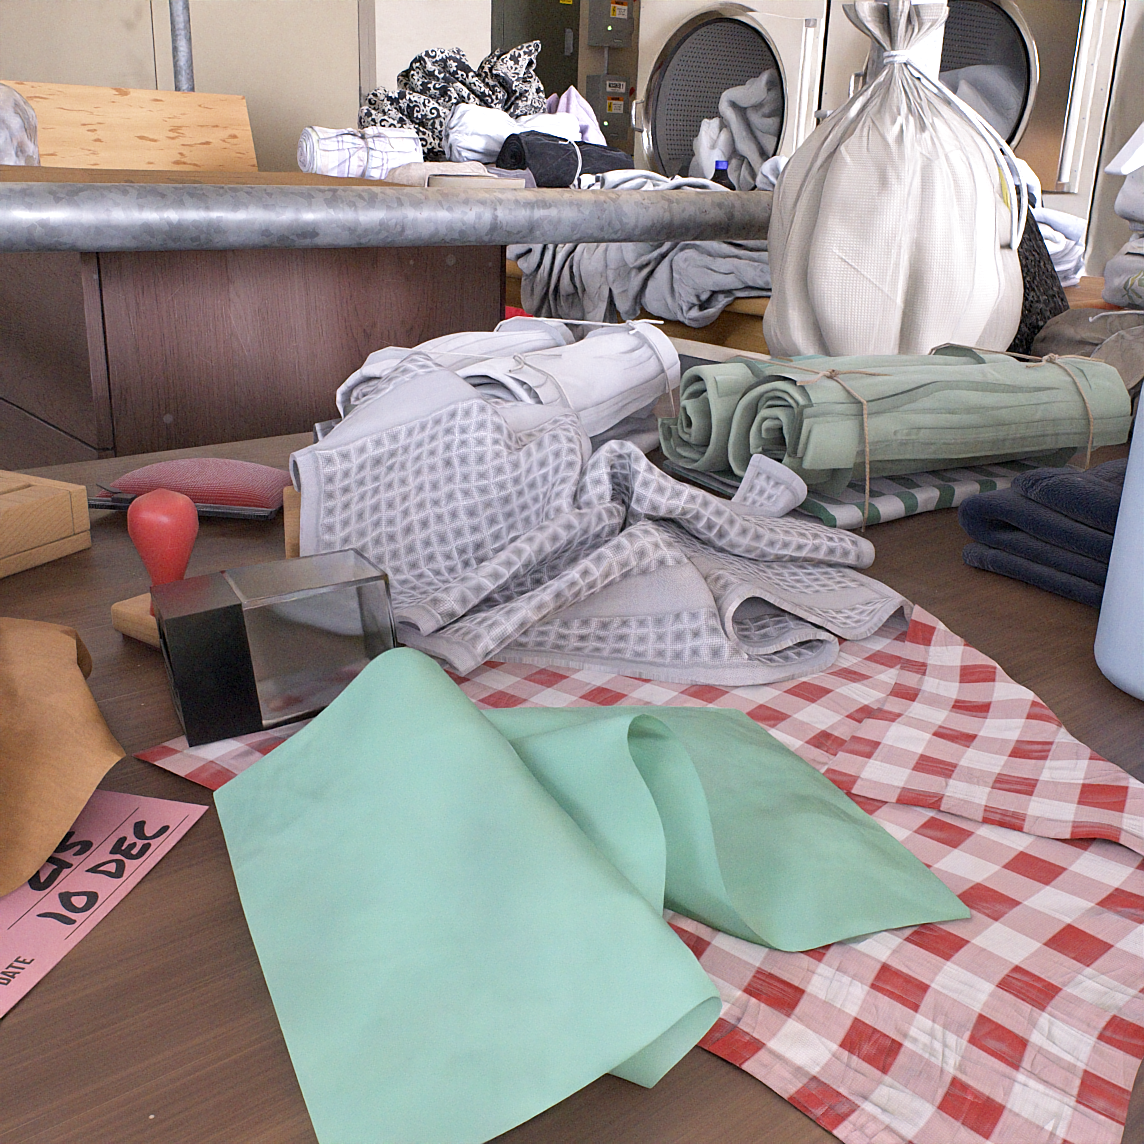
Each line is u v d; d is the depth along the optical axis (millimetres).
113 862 364
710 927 342
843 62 4095
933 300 1023
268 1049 293
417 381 586
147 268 1318
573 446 598
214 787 404
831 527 672
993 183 1068
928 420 717
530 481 599
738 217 1265
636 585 521
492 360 729
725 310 1689
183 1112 273
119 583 593
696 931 339
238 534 672
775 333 1076
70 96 2964
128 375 1335
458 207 1083
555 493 586
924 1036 304
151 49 4751
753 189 4450
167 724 452
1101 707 493
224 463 729
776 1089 283
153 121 3137
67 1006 305
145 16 4705
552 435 597
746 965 327
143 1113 272
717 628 506
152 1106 274
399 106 3367
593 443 855
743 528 610
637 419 933
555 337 935
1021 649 549
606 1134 271
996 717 472
